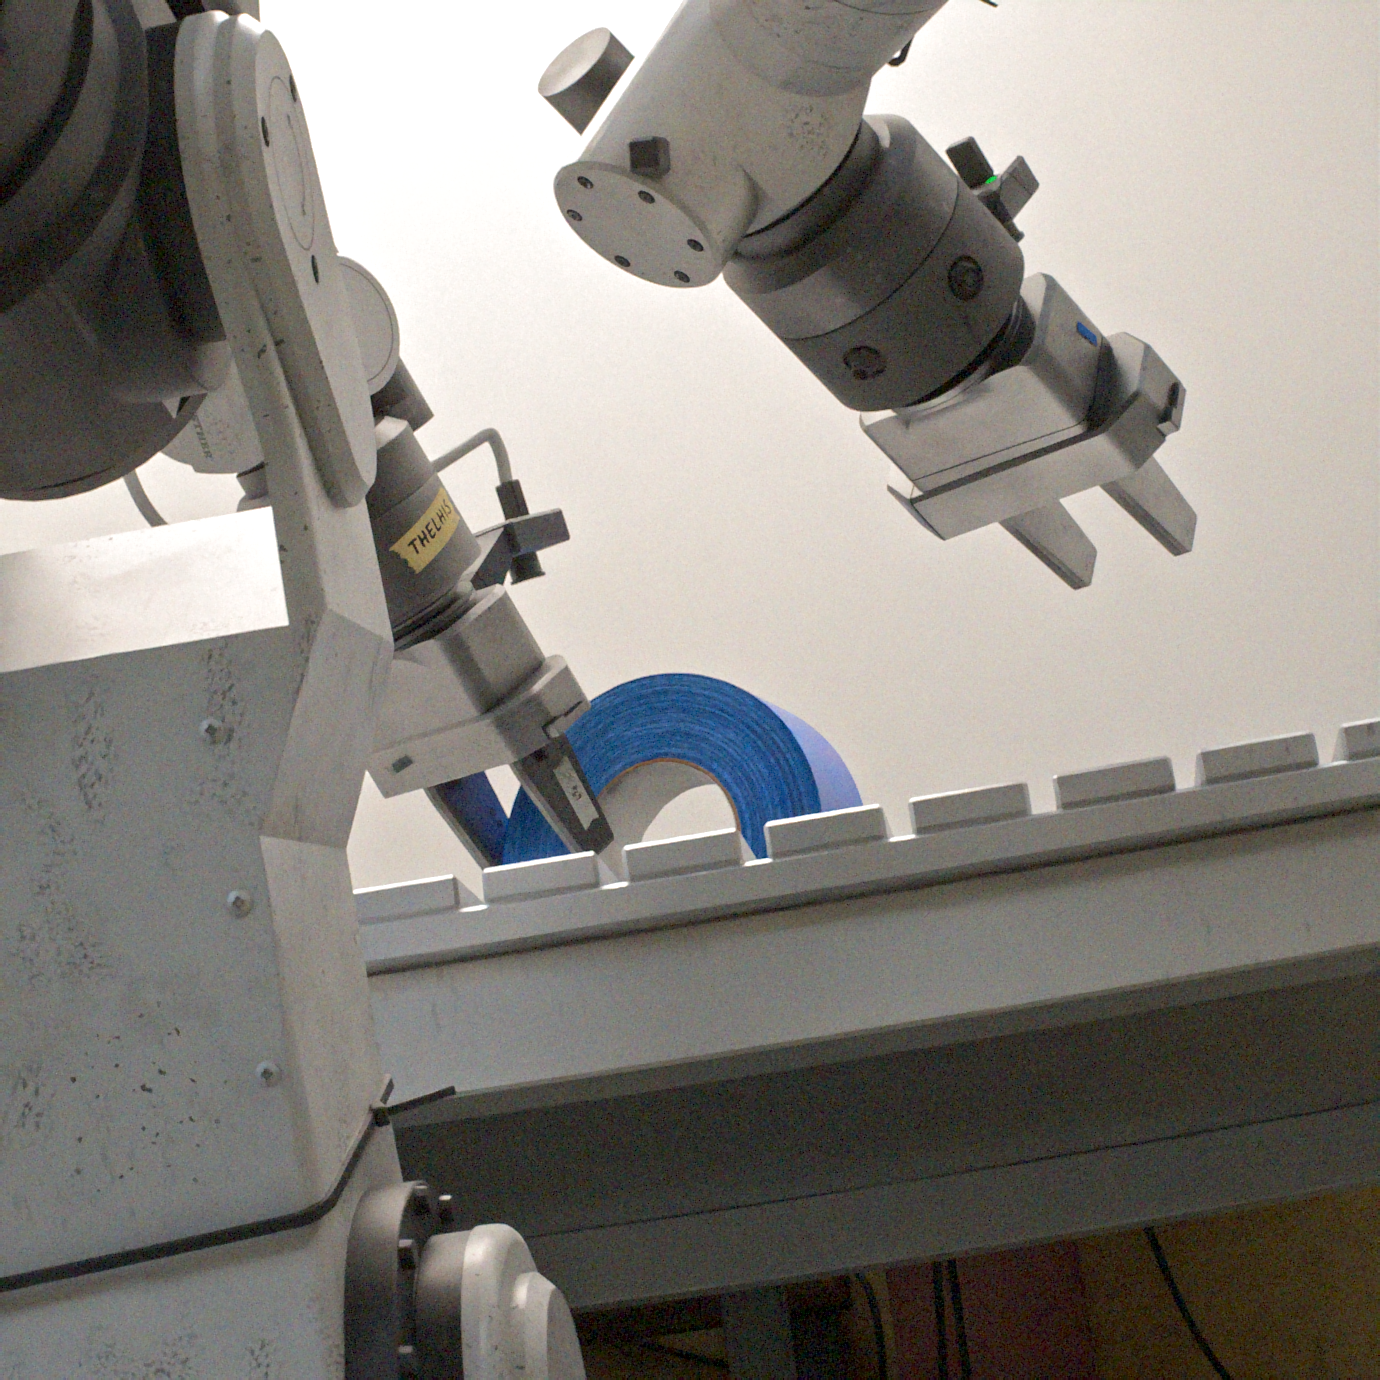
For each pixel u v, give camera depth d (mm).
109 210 645
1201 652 1714
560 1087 905
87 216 642
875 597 1760
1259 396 1756
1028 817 884
